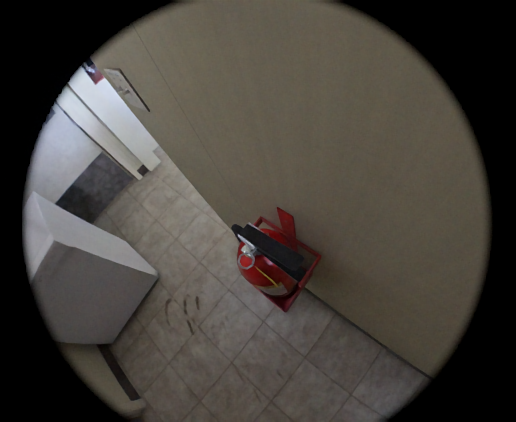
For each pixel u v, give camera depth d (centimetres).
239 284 139.9
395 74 10.3
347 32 10.1
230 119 26.7
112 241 147.1
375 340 103.6
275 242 29.0
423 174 14.2
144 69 30.2
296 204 34.6
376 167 17.1
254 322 127.4
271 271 39.2
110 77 42.9
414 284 28.3
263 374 113.6
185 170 76.9
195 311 138.6
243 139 28.8
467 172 11.4
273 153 26.6
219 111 26.8
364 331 103.4
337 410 97.1
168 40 20.5
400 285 31.8
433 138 11.6
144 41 23.2
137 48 25.7
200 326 133.5
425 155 13.0
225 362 120.8
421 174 14.4
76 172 162.3
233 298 136.7
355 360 106.2
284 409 103.2
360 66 11.3
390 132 13.6
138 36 22.8
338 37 10.7
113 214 197.9
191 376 120.9
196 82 24.5
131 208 195.0
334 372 106.1
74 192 168.7
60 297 90.0
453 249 17.5
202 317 135.8
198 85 24.8
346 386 101.6
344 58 11.6
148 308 147.0
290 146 23.0
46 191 147.8
